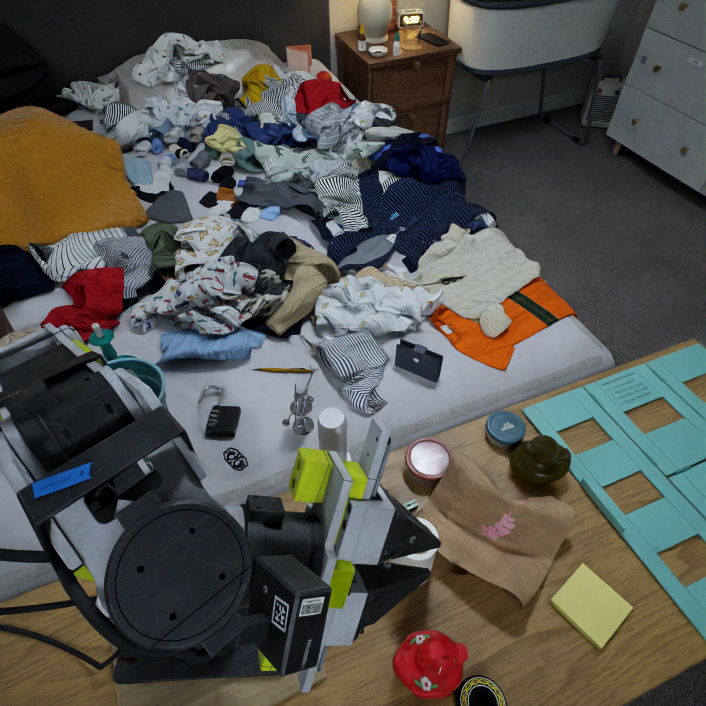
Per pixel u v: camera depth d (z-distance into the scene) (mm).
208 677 669
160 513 241
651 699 1313
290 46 2316
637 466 878
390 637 714
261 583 290
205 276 1294
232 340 1270
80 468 269
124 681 664
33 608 519
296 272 1354
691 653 707
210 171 1801
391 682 680
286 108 1881
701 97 2442
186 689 667
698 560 785
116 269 1358
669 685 1332
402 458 892
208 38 2282
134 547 234
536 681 683
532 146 3107
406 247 1515
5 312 1347
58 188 1515
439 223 1565
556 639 714
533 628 722
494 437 891
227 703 657
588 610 728
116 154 1645
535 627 723
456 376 1216
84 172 1563
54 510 254
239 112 1978
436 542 398
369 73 2360
